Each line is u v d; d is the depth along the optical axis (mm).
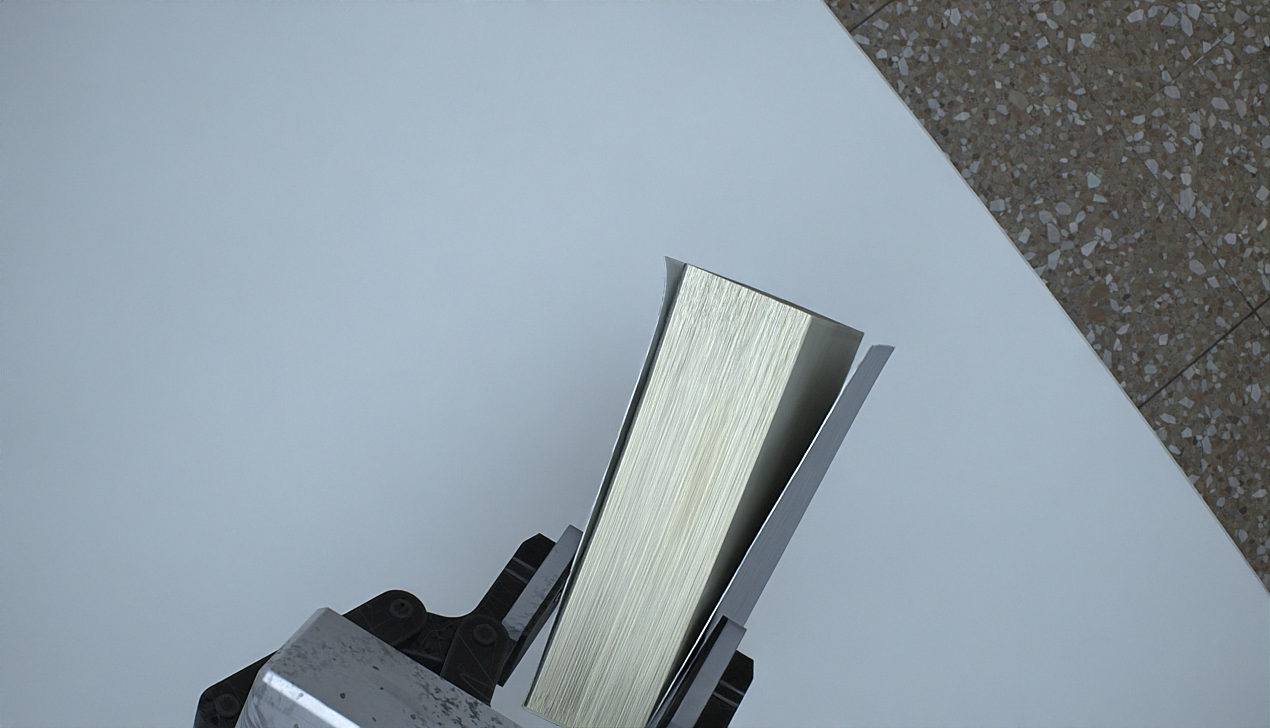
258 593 760
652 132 767
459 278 765
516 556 410
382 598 384
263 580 760
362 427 762
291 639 290
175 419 762
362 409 763
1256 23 1476
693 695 395
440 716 289
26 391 763
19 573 760
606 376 763
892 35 1475
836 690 758
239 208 766
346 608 760
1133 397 1464
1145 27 1475
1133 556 760
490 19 769
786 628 759
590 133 767
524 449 762
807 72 768
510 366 763
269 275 765
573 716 408
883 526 761
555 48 768
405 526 761
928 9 1476
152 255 765
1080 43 1475
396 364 763
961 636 759
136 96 767
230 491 761
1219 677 758
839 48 768
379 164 766
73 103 767
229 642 759
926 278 765
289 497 761
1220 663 759
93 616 759
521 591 404
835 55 768
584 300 764
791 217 765
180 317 764
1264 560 1459
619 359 763
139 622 759
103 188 766
